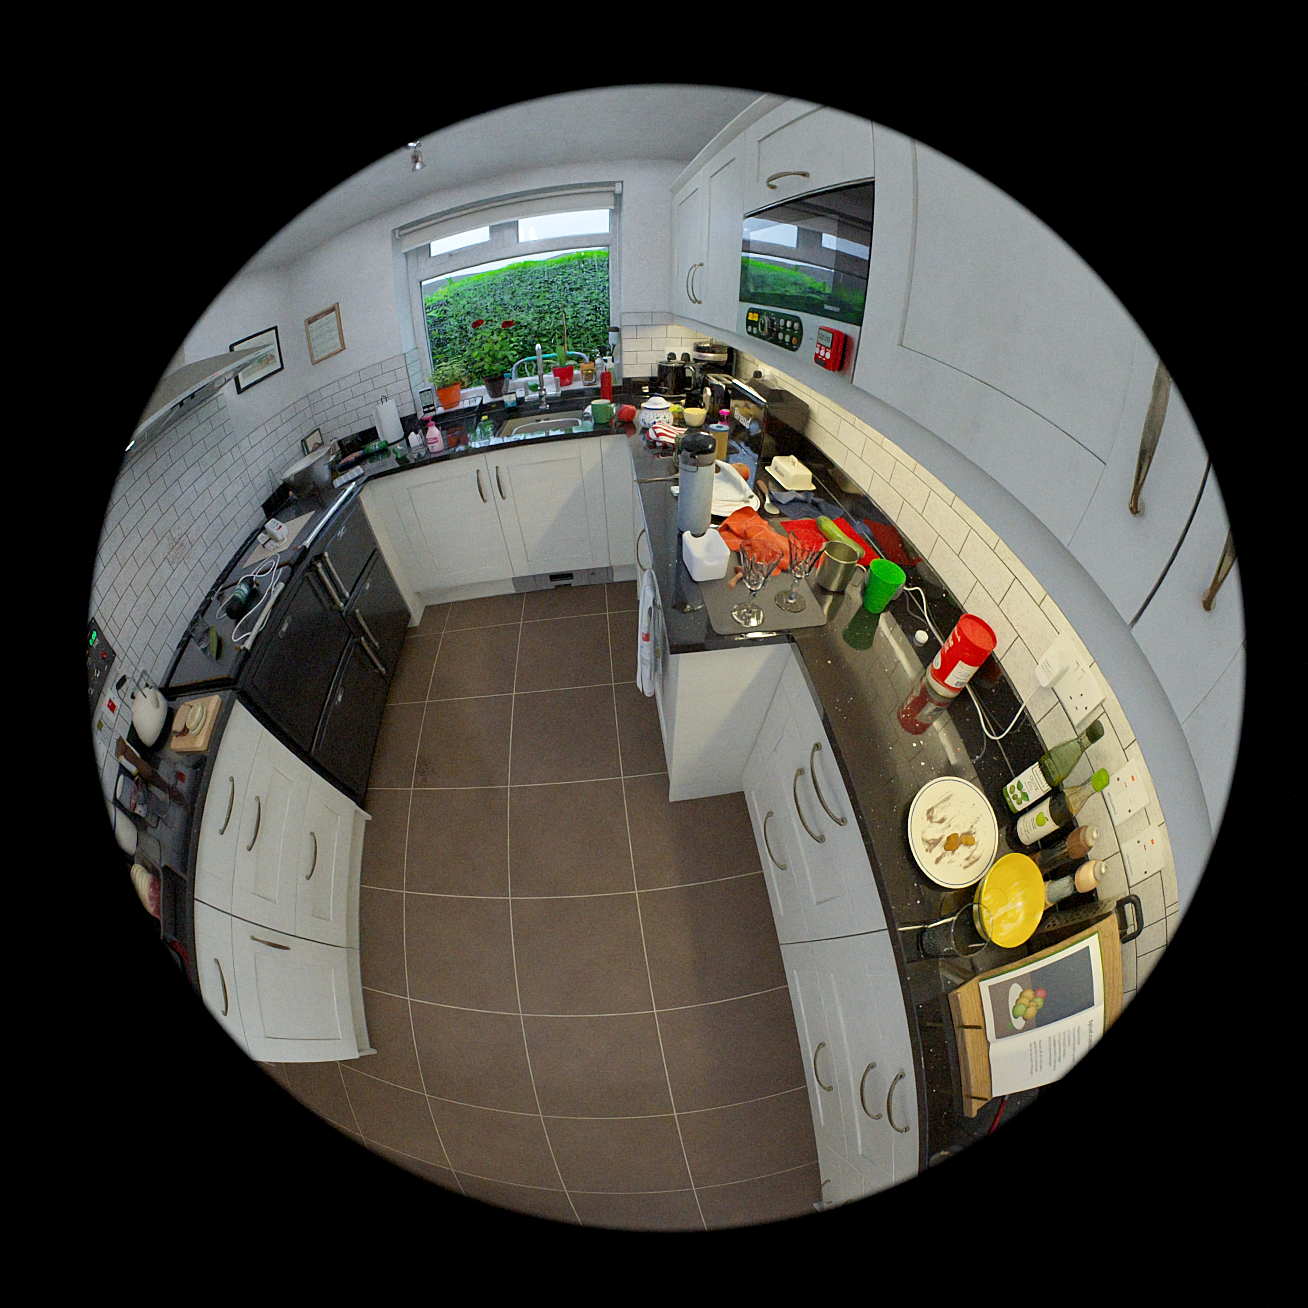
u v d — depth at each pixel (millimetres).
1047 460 211
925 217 179
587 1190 399
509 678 1848
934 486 749
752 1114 695
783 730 968
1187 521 80
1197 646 88
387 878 1203
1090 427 153
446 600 2166
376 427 1654
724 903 1251
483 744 1625
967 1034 278
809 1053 716
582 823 1434
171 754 493
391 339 1349
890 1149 222
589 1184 428
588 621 2086
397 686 1795
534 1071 798
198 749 525
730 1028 947
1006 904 424
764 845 1168
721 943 1157
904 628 826
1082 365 129
